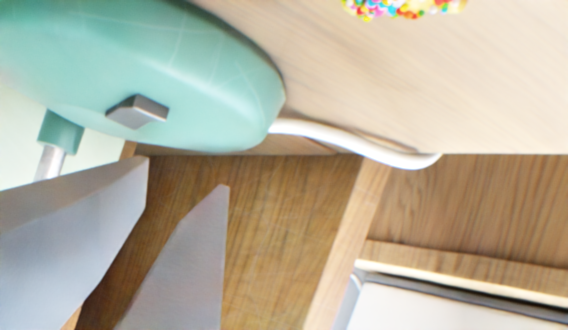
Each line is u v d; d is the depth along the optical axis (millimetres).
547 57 177
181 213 461
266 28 222
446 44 190
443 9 160
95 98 260
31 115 404
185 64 227
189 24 222
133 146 445
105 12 220
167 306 71
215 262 80
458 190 622
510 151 253
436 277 627
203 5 221
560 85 189
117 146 428
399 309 680
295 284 347
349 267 337
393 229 678
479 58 191
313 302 334
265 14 212
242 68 235
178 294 73
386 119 267
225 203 93
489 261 567
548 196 545
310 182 356
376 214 702
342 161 339
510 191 576
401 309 678
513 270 546
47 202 86
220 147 297
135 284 492
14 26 235
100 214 94
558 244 528
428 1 160
